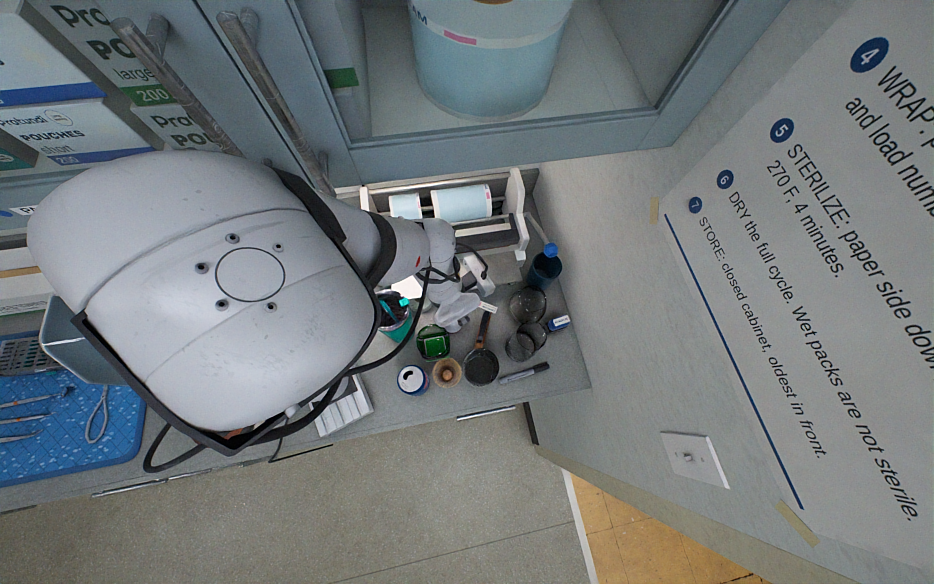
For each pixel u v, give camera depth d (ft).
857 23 0.809
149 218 0.332
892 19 0.751
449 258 1.428
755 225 1.142
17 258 2.553
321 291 0.408
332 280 0.431
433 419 2.552
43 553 4.483
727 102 1.171
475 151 1.235
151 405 0.360
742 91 1.113
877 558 0.954
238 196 0.383
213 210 0.360
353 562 4.606
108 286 0.328
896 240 0.803
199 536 4.630
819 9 0.878
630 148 1.395
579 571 4.691
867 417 0.919
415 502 4.898
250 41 0.659
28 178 1.005
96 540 4.560
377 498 4.893
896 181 0.787
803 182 0.978
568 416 3.420
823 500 1.071
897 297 0.818
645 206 1.694
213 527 4.674
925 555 0.847
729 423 1.396
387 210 3.143
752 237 1.160
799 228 1.009
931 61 0.706
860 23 0.803
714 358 1.418
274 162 1.102
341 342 0.406
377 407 2.564
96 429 2.407
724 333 1.342
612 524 4.915
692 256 1.441
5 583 4.354
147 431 2.431
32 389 2.482
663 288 1.663
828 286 0.959
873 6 0.777
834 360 0.974
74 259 0.324
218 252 0.352
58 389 2.490
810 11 0.897
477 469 5.092
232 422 0.373
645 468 2.113
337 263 0.462
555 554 4.749
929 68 0.710
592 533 4.862
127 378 0.353
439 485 4.991
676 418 1.731
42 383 2.500
